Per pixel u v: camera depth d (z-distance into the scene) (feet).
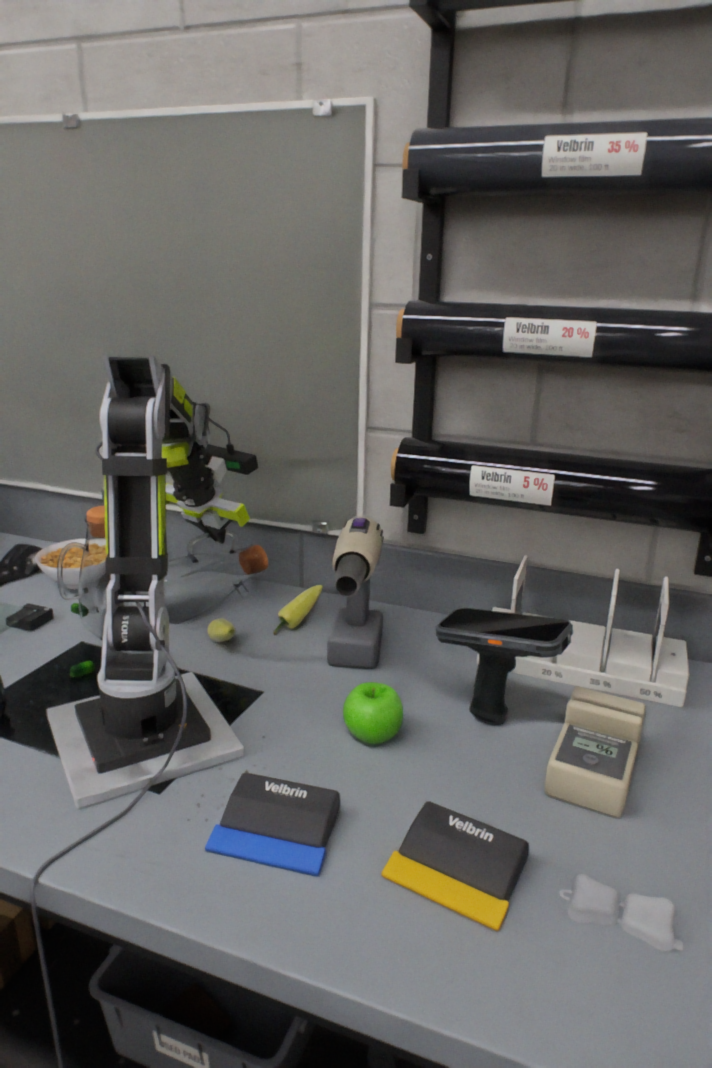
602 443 3.764
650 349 3.197
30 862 2.552
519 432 3.898
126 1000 4.256
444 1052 2.044
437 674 3.744
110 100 4.126
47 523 5.328
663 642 3.760
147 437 2.925
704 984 2.168
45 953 4.733
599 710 3.043
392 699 3.152
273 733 3.261
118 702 2.986
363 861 2.583
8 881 2.549
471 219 3.648
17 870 2.519
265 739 3.220
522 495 3.588
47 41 4.149
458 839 2.555
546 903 2.430
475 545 4.192
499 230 3.618
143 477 3.099
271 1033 4.262
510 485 3.588
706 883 2.520
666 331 3.159
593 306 3.575
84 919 2.458
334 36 3.606
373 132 3.657
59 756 3.086
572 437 3.808
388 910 2.392
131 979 4.287
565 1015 2.072
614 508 3.454
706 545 3.678
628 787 2.854
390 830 2.725
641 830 2.748
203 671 3.731
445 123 3.493
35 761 3.054
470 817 2.795
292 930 2.315
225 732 3.177
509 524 4.079
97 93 4.141
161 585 3.124
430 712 3.432
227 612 4.344
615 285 3.511
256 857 2.562
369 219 3.787
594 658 3.610
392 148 3.674
